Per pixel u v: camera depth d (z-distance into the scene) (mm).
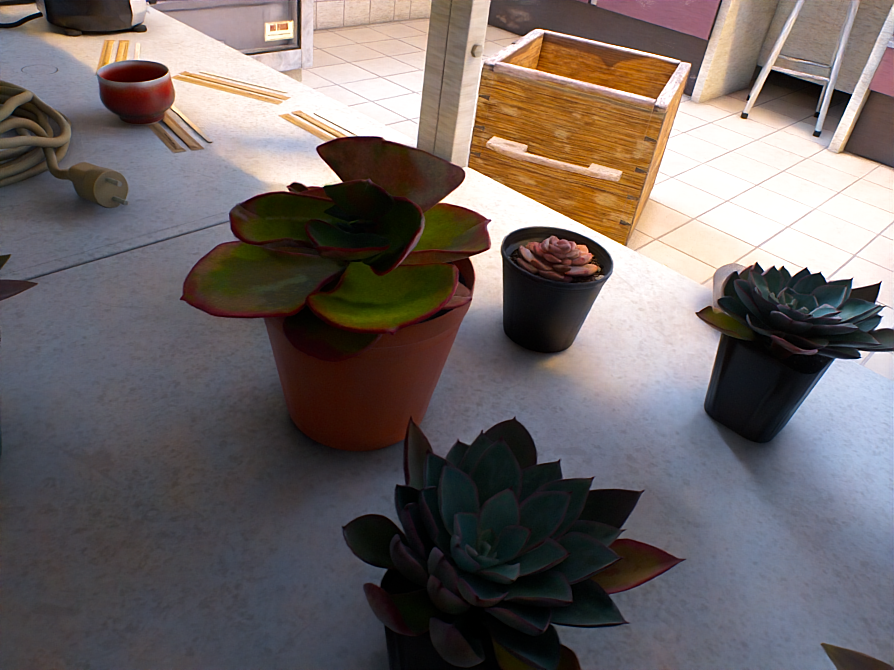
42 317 542
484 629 305
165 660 345
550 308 547
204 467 444
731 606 409
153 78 879
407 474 325
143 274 604
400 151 382
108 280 591
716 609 406
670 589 413
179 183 745
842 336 478
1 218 648
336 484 446
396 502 312
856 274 1831
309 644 360
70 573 375
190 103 928
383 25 3281
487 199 804
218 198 729
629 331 624
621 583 290
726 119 2760
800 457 519
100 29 1099
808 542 455
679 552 436
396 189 397
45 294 565
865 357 1523
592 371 571
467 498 318
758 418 512
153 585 376
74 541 391
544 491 311
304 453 463
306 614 373
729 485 487
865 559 449
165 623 360
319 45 2896
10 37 1050
